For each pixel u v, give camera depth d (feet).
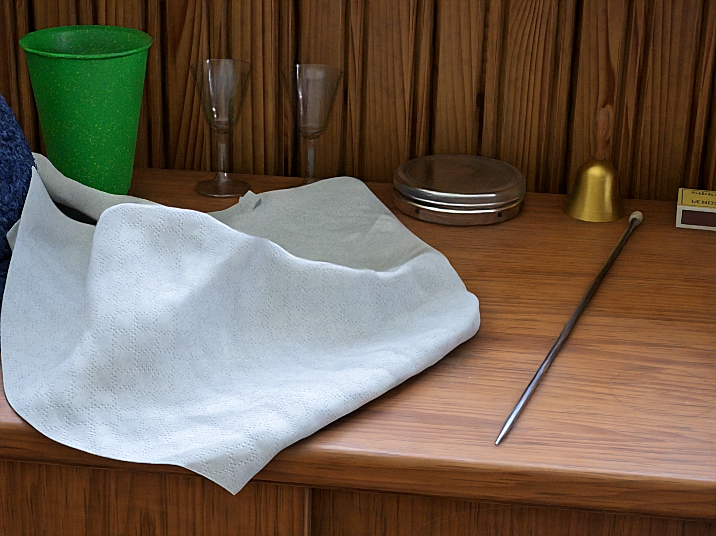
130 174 3.216
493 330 2.620
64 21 3.398
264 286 2.511
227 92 3.419
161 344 2.341
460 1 3.261
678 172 3.340
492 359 2.509
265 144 3.444
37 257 2.642
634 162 3.354
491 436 2.254
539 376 2.422
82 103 3.054
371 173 3.434
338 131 3.409
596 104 3.307
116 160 3.149
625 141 3.331
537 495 2.182
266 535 2.319
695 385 2.434
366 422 2.287
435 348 2.441
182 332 2.368
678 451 2.224
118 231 2.469
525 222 3.144
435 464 2.188
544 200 3.279
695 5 3.199
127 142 3.154
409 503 2.340
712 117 3.295
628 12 3.234
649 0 3.218
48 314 2.564
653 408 2.354
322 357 2.476
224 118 3.438
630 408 2.352
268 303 2.511
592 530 2.315
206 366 2.394
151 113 3.456
